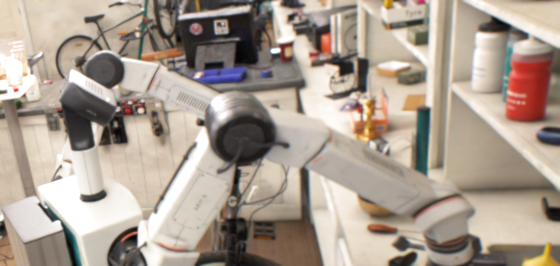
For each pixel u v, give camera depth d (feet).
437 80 5.883
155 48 22.140
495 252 4.797
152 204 11.609
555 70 5.067
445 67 5.871
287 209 10.566
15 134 10.973
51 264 4.106
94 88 4.050
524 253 4.709
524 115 4.345
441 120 6.092
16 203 4.625
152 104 10.497
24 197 12.722
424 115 5.569
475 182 5.692
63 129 11.443
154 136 10.953
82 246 3.959
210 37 10.893
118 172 11.578
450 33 5.729
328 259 8.821
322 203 10.121
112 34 22.852
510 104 4.406
